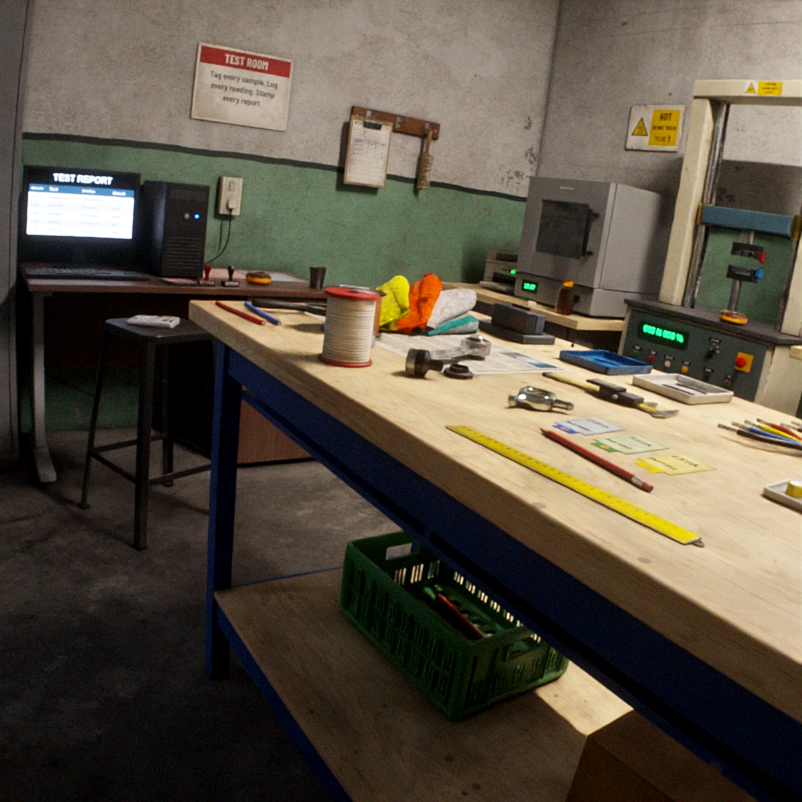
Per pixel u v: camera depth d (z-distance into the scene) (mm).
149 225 2689
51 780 1164
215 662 1536
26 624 1609
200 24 2708
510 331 1376
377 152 3264
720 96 2525
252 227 3116
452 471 668
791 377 2376
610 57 3393
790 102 2343
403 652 1338
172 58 2694
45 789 1139
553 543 558
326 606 1483
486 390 947
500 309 1404
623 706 1256
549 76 3759
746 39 2742
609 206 2809
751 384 2326
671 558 509
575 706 1246
